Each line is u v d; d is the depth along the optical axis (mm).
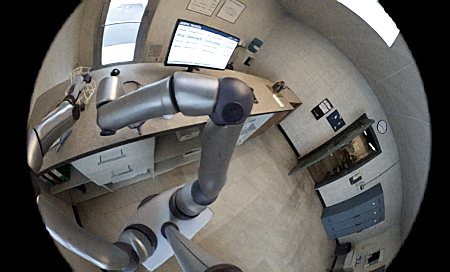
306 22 1669
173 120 618
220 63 866
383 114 1153
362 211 1412
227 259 1061
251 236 1374
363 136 7817
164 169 1231
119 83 200
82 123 309
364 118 1539
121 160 538
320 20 1106
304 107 2616
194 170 1517
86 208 549
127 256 168
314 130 2564
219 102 198
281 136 3113
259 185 1914
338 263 1440
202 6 1304
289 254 1413
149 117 203
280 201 1955
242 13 1732
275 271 1140
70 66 422
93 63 937
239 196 1637
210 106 199
